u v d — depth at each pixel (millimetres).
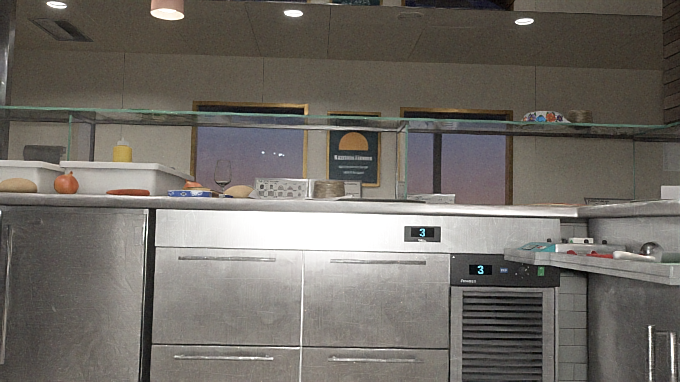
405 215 2052
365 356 2015
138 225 2017
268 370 2001
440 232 2049
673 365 1430
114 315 1997
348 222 2044
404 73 5600
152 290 2120
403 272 2037
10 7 3302
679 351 1501
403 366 2018
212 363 1995
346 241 2040
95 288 2000
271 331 2009
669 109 2860
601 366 1903
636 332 1703
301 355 2065
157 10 2683
